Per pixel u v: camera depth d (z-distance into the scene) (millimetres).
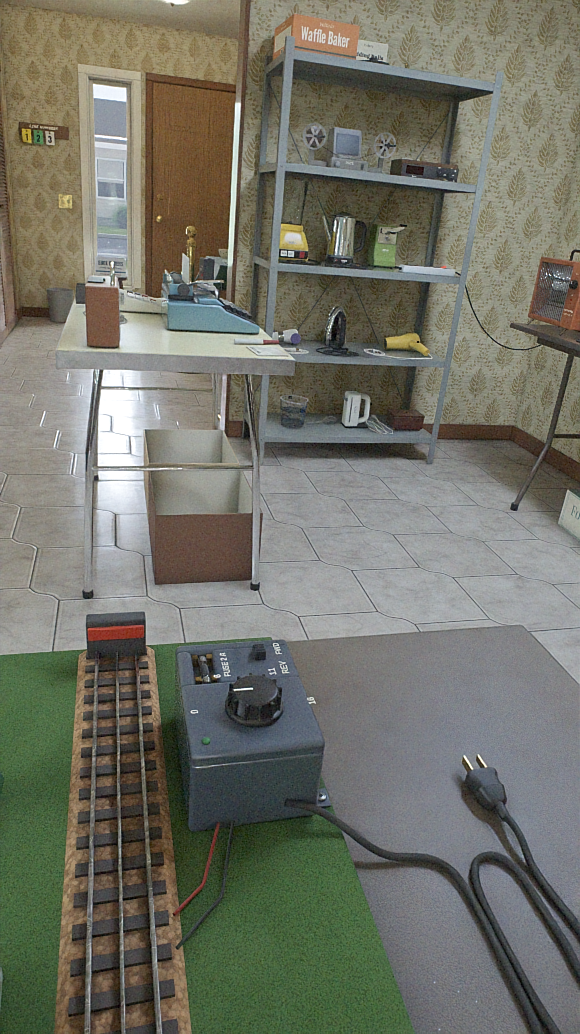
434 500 2936
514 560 2466
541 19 2994
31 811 452
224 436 2757
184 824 454
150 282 6343
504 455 3620
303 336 3358
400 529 2627
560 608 2176
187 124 5866
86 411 3674
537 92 3125
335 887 421
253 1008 352
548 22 3006
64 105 5596
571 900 439
